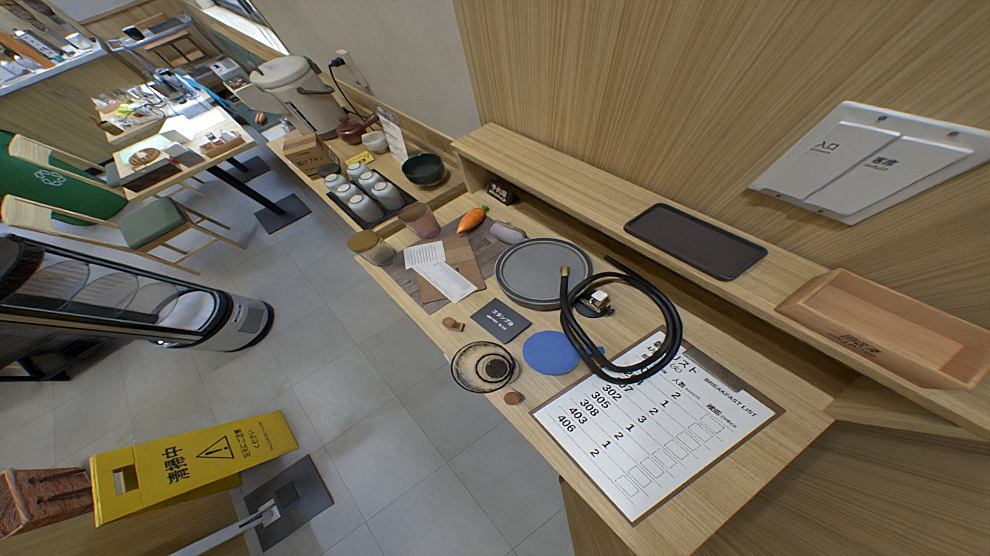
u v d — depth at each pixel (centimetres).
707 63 28.5
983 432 26.4
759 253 36.8
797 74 24.8
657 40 30.0
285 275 193.9
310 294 182.5
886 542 32.6
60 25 258.4
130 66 279.2
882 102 22.7
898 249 29.4
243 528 111.4
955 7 17.8
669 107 34.3
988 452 33.9
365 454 131.4
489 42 45.8
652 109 35.9
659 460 41.0
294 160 93.6
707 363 45.4
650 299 53.3
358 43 78.0
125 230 176.3
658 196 44.5
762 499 47.6
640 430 43.1
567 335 41.7
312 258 197.8
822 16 21.5
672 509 38.6
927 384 27.3
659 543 37.2
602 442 43.1
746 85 27.7
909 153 23.1
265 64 96.0
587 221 45.7
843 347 30.7
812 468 46.8
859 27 20.8
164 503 100.3
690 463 40.3
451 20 48.0
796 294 33.0
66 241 255.9
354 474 128.0
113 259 232.3
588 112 43.0
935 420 29.8
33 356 171.7
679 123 34.9
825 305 32.6
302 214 220.7
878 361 29.1
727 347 47.2
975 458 34.2
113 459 94.8
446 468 123.6
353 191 83.8
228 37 191.4
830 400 41.7
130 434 154.5
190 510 116.8
